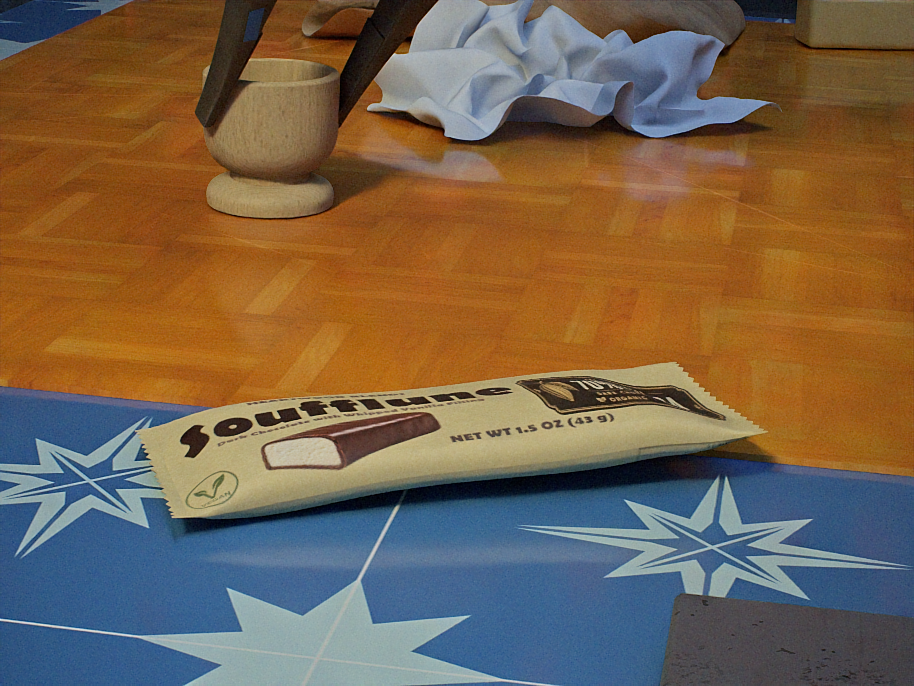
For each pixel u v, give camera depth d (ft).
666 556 1.618
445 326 2.142
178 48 3.627
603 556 1.614
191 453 1.710
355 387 1.949
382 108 3.110
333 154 2.879
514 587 1.552
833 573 1.599
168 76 3.377
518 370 2.015
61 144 2.876
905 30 3.887
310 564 1.578
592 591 1.551
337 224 2.517
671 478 1.777
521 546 1.626
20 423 1.843
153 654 1.423
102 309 2.152
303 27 3.788
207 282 2.260
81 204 2.563
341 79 2.597
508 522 1.671
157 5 4.076
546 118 3.069
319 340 2.081
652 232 2.539
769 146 3.042
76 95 3.203
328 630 1.470
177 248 2.387
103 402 1.903
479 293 2.260
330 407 1.747
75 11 4.015
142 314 2.141
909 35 3.892
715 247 2.483
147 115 3.081
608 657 1.447
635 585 1.564
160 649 1.431
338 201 2.626
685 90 3.213
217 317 2.141
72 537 1.608
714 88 3.461
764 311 2.237
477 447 1.685
